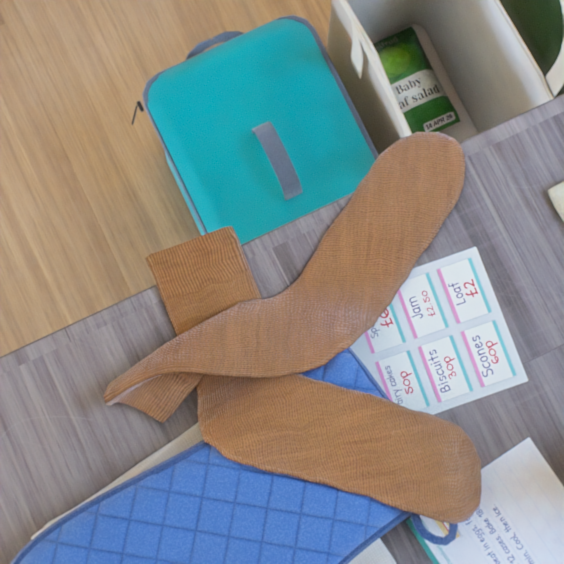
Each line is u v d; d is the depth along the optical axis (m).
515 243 0.976
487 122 1.884
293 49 1.677
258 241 0.978
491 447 0.950
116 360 0.963
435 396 0.956
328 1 1.973
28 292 1.899
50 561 0.894
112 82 1.954
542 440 0.950
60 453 0.951
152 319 0.968
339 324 0.935
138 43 1.964
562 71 1.554
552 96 1.601
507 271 0.972
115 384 0.936
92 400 0.958
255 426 0.904
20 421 0.956
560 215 0.977
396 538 0.939
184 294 0.963
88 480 0.948
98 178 1.928
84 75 1.956
